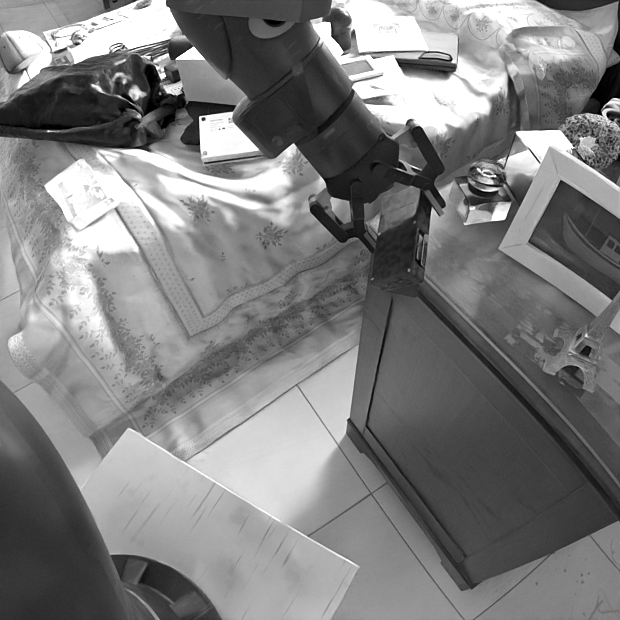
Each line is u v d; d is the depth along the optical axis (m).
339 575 0.447
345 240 0.518
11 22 3.284
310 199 0.500
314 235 1.226
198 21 0.343
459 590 1.035
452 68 1.382
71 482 0.197
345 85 0.406
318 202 0.494
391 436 0.993
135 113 1.120
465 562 0.933
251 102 0.410
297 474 1.213
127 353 1.145
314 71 0.384
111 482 0.504
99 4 3.393
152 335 1.170
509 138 1.459
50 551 0.161
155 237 1.031
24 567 0.151
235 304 1.274
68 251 0.970
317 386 1.358
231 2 0.329
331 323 1.483
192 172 1.096
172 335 1.207
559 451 0.512
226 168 1.159
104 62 1.131
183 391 1.355
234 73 0.385
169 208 1.040
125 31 1.607
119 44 1.637
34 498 0.165
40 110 1.134
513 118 1.434
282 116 0.407
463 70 1.427
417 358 0.727
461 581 1.000
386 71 1.349
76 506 0.188
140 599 0.357
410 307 0.664
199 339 1.257
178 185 1.050
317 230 1.221
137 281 1.051
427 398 0.761
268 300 1.337
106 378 1.108
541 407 0.490
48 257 1.008
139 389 1.209
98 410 1.162
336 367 1.393
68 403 1.106
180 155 1.196
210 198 1.056
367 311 0.796
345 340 1.440
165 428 1.290
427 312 0.630
